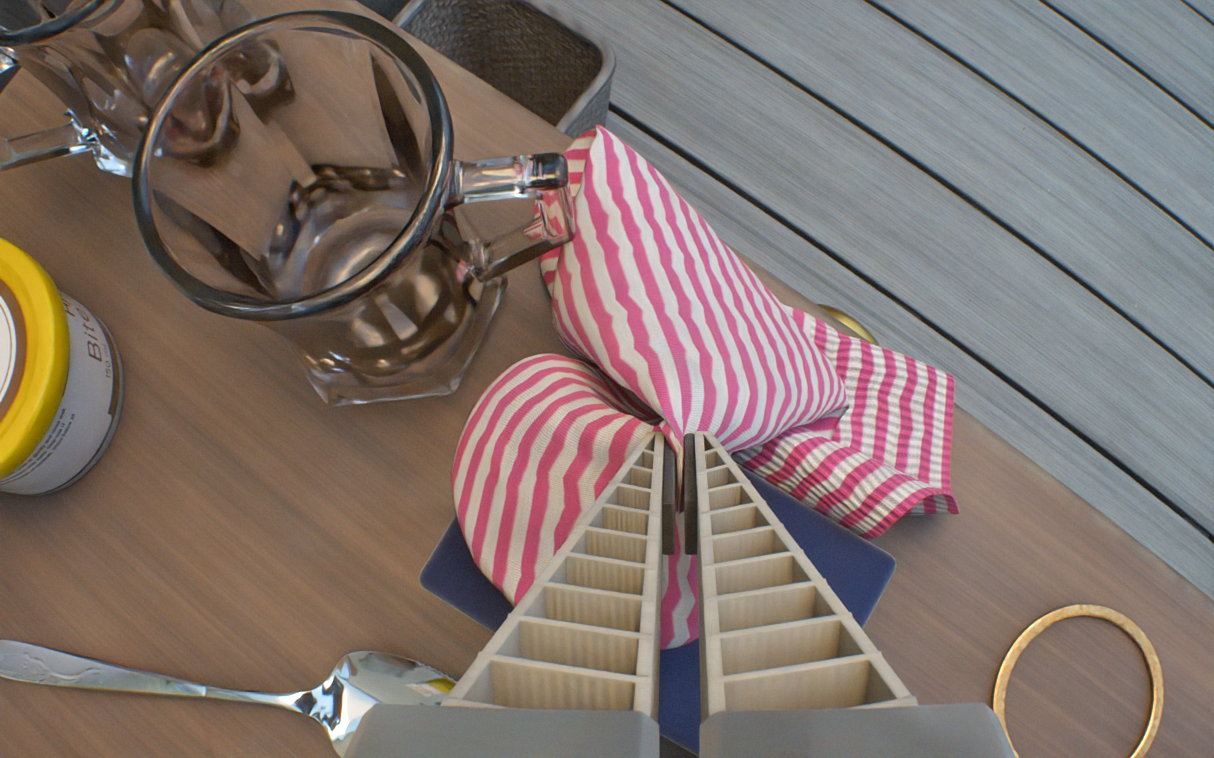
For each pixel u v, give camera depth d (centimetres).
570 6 114.7
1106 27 114.0
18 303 24.7
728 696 10.3
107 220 30.5
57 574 28.3
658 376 19.7
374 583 28.2
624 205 25.7
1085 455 103.7
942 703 27.3
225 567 28.3
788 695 10.5
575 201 26.2
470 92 31.1
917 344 106.3
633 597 12.3
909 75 112.6
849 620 11.5
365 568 28.3
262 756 27.2
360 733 8.8
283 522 28.6
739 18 114.1
